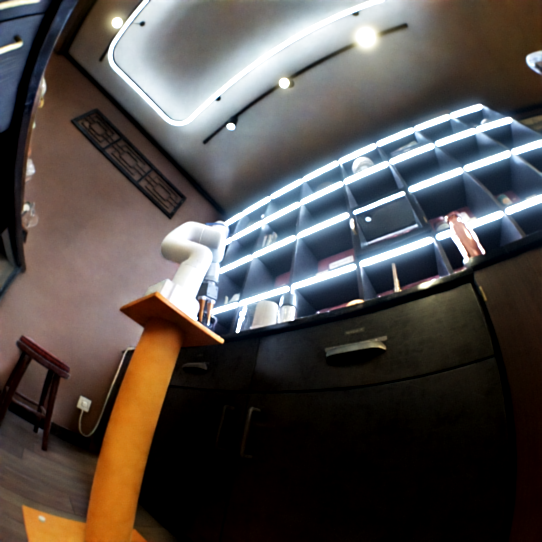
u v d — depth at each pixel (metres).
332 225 1.378
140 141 1.950
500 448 0.166
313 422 0.418
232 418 0.542
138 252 1.718
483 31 0.584
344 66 1.357
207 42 1.286
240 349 0.697
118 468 0.279
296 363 0.544
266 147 2.089
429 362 0.350
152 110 1.819
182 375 0.795
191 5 0.965
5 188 0.378
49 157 1.103
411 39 0.985
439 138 1.408
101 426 0.968
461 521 0.124
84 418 0.961
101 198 1.507
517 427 0.186
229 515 0.341
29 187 0.962
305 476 0.342
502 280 0.359
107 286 1.420
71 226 1.254
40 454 0.429
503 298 0.340
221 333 1.683
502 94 0.968
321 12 0.996
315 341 0.552
